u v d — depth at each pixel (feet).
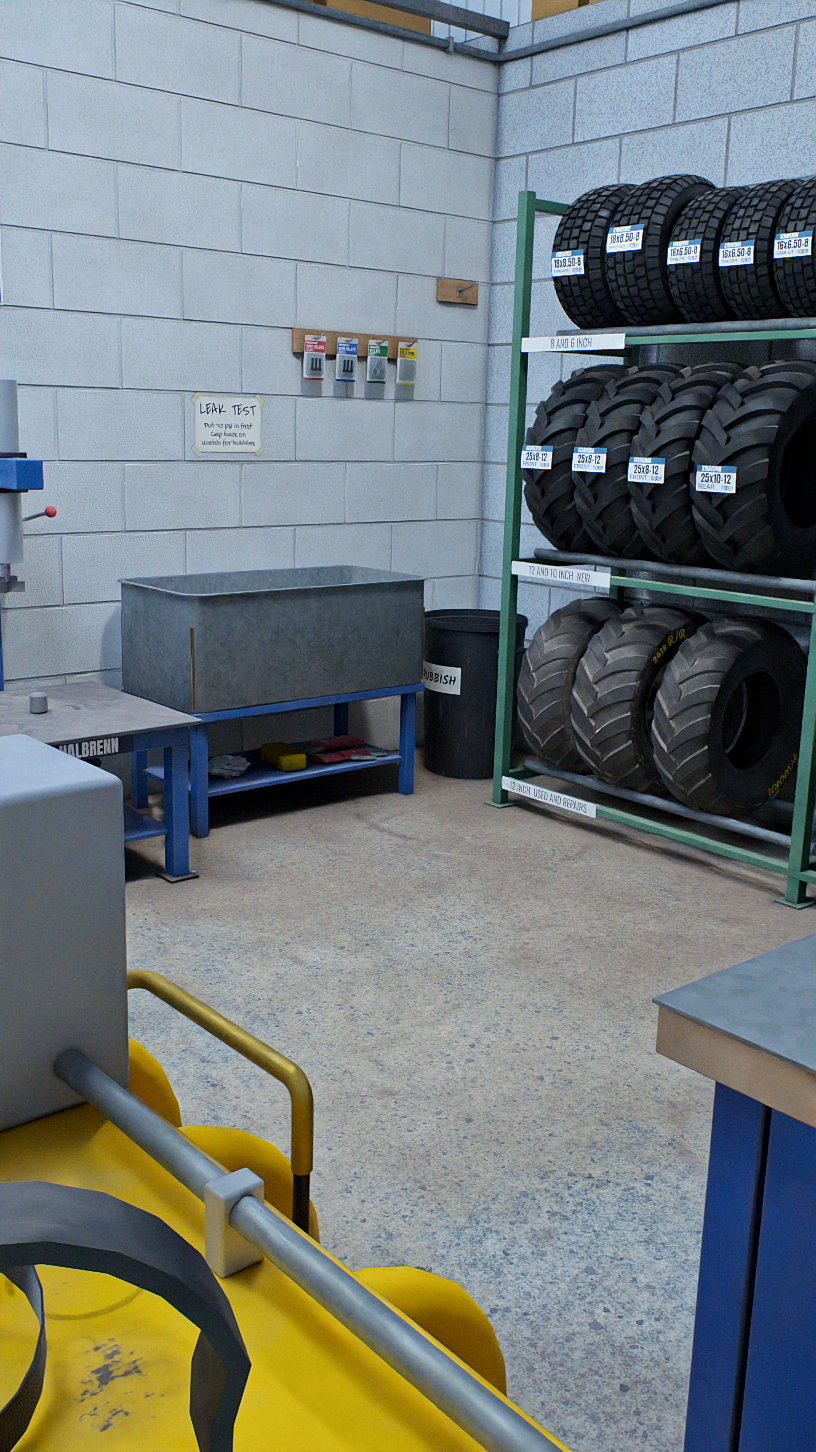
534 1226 6.954
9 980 2.277
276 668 13.379
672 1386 5.816
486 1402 1.548
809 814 11.599
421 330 15.945
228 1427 1.089
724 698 12.408
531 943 10.764
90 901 2.352
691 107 13.914
